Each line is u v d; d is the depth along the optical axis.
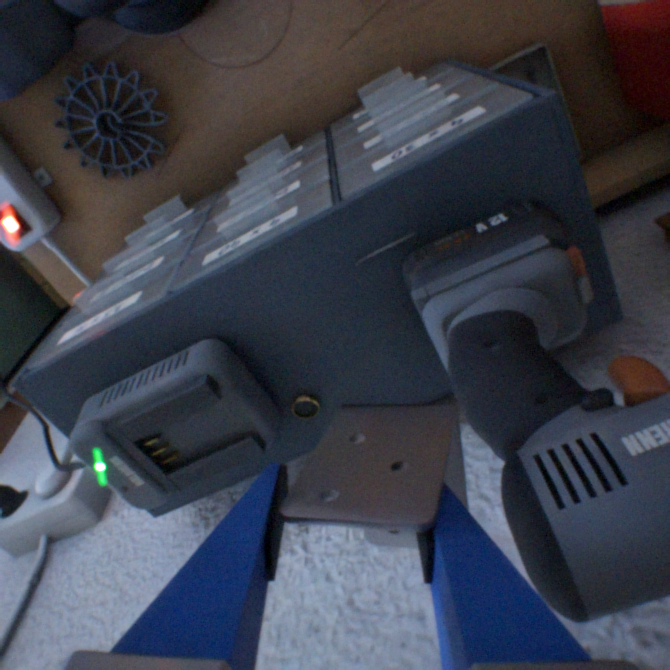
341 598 0.328
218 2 0.458
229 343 0.343
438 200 0.297
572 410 0.183
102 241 0.573
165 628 0.096
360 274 0.320
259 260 0.313
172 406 0.316
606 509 0.142
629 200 0.510
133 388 0.333
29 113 0.500
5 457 0.814
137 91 0.481
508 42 0.482
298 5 0.462
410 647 0.283
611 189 0.484
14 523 0.529
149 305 0.336
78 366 0.349
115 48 0.474
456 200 0.298
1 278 1.260
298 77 0.495
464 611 0.100
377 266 0.318
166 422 0.323
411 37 0.479
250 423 0.338
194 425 0.337
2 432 0.911
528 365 0.211
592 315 0.341
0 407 1.048
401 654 0.282
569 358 0.390
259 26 0.470
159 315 0.331
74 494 0.518
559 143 0.283
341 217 0.301
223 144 0.524
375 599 0.316
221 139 0.522
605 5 0.424
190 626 0.097
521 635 0.094
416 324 0.340
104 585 0.451
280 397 0.368
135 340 0.340
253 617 0.112
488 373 0.218
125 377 0.355
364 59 0.488
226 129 0.517
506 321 0.241
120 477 0.345
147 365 0.350
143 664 0.084
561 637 0.093
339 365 0.355
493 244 0.276
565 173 0.291
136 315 0.333
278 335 0.341
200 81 0.493
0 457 0.826
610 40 0.441
